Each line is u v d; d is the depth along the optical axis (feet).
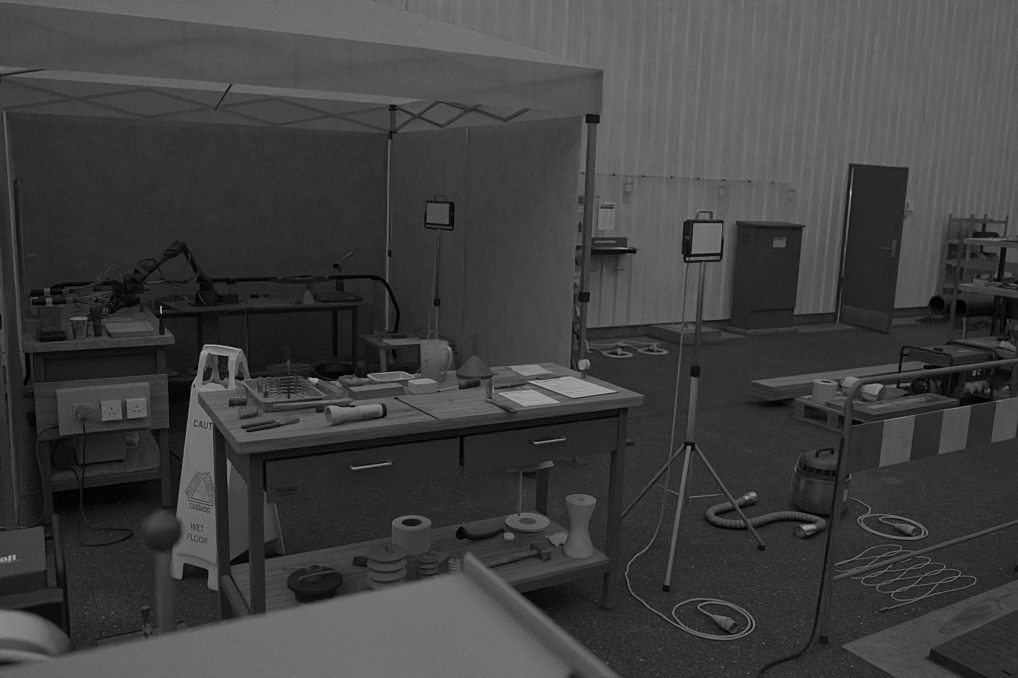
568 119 16.357
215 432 9.860
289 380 9.476
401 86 13.785
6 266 15.134
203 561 11.262
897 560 10.828
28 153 19.725
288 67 12.856
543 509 12.423
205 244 22.078
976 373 21.783
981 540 13.648
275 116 22.628
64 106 20.113
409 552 10.787
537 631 2.559
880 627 10.771
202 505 11.275
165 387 13.489
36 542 8.714
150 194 21.212
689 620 10.831
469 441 9.528
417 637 2.533
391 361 25.332
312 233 23.447
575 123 16.145
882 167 34.455
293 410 9.309
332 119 23.407
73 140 20.148
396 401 9.850
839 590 11.774
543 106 15.173
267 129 22.367
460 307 20.825
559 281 16.939
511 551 11.040
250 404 9.489
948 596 11.666
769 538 13.512
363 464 8.927
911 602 11.467
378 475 9.035
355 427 8.753
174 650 2.407
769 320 33.430
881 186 34.542
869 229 35.248
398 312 23.655
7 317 13.798
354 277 22.672
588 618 10.805
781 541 13.407
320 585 9.469
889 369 24.156
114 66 11.673
